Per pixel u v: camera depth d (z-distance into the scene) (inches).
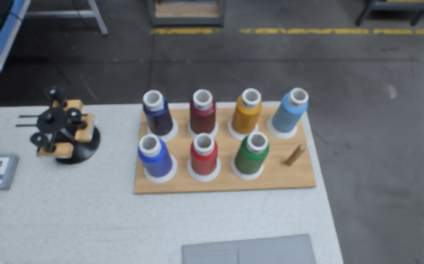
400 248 53.35
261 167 20.32
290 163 20.19
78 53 75.31
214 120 19.97
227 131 22.02
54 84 69.78
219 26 82.16
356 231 54.67
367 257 52.33
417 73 76.57
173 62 74.92
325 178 60.02
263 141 17.04
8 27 36.02
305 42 80.84
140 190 19.39
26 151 21.15
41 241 18.03
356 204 57.40
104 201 19.51
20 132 21.94
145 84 70.84
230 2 88.66
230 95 70.13
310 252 18.07
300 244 18.30
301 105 18.35
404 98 71.94
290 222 19.29
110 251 17.92
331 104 70.00
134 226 18.76
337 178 60.12
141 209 19.34
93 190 19.87
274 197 20.14
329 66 76.48
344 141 64.79
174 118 22.43
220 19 79.71
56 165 20.69
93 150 21.23
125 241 18.26
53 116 18.34
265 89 71.53
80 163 20.85
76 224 18.66
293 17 86.23
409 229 55.22
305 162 20.94
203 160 16.71
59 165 20.70
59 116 18.36
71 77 71.10
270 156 21.08
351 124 67.24
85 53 75.40
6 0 36.44
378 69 76.70
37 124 18.00
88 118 19.45
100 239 18.25
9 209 18.96
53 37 78.00
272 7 88.26
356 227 55.06
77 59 74.22
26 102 66.77
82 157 20.87
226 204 19.76
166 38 79.39
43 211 18.99
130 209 19.31
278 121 20.63
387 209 57.10
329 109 69.20
